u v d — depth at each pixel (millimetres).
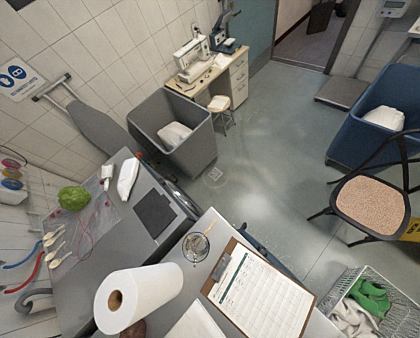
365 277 1191
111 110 1607
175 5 1478
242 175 1857
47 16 1004
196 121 1755
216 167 1997
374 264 1212
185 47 1506
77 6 1070
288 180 1695
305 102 2136
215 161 2044
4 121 1126
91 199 874
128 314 329
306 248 1374
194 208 1063
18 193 928
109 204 826
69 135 1469
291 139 1921
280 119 2104
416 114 1320
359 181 1095
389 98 1381
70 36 1127
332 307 997
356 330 1054
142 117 1814
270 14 2141
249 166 1889
